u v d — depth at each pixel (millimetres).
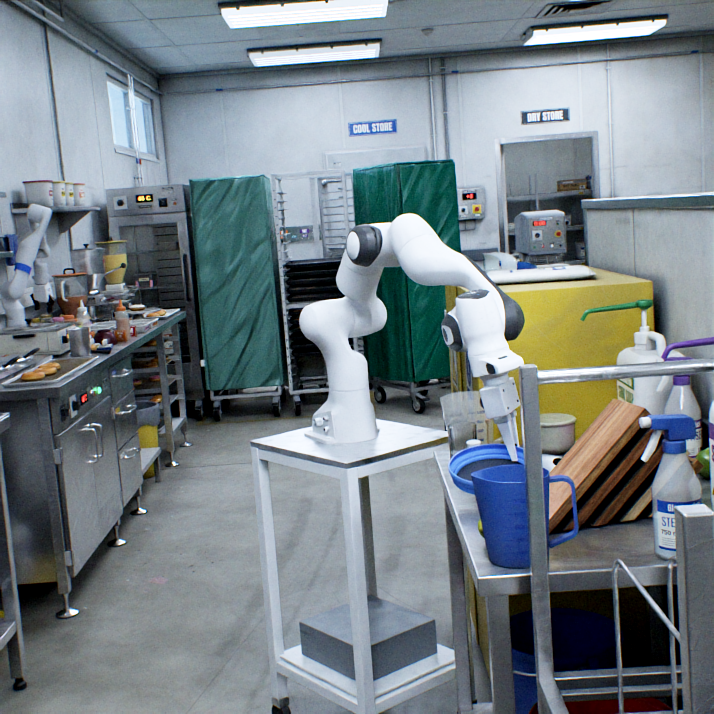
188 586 4217
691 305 2403
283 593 4056
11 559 3348
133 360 6791
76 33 7454
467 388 2880
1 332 4765
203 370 7761
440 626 3628
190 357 7620
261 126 10641
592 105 10595
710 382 2313
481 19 8767
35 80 6365
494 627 1725
